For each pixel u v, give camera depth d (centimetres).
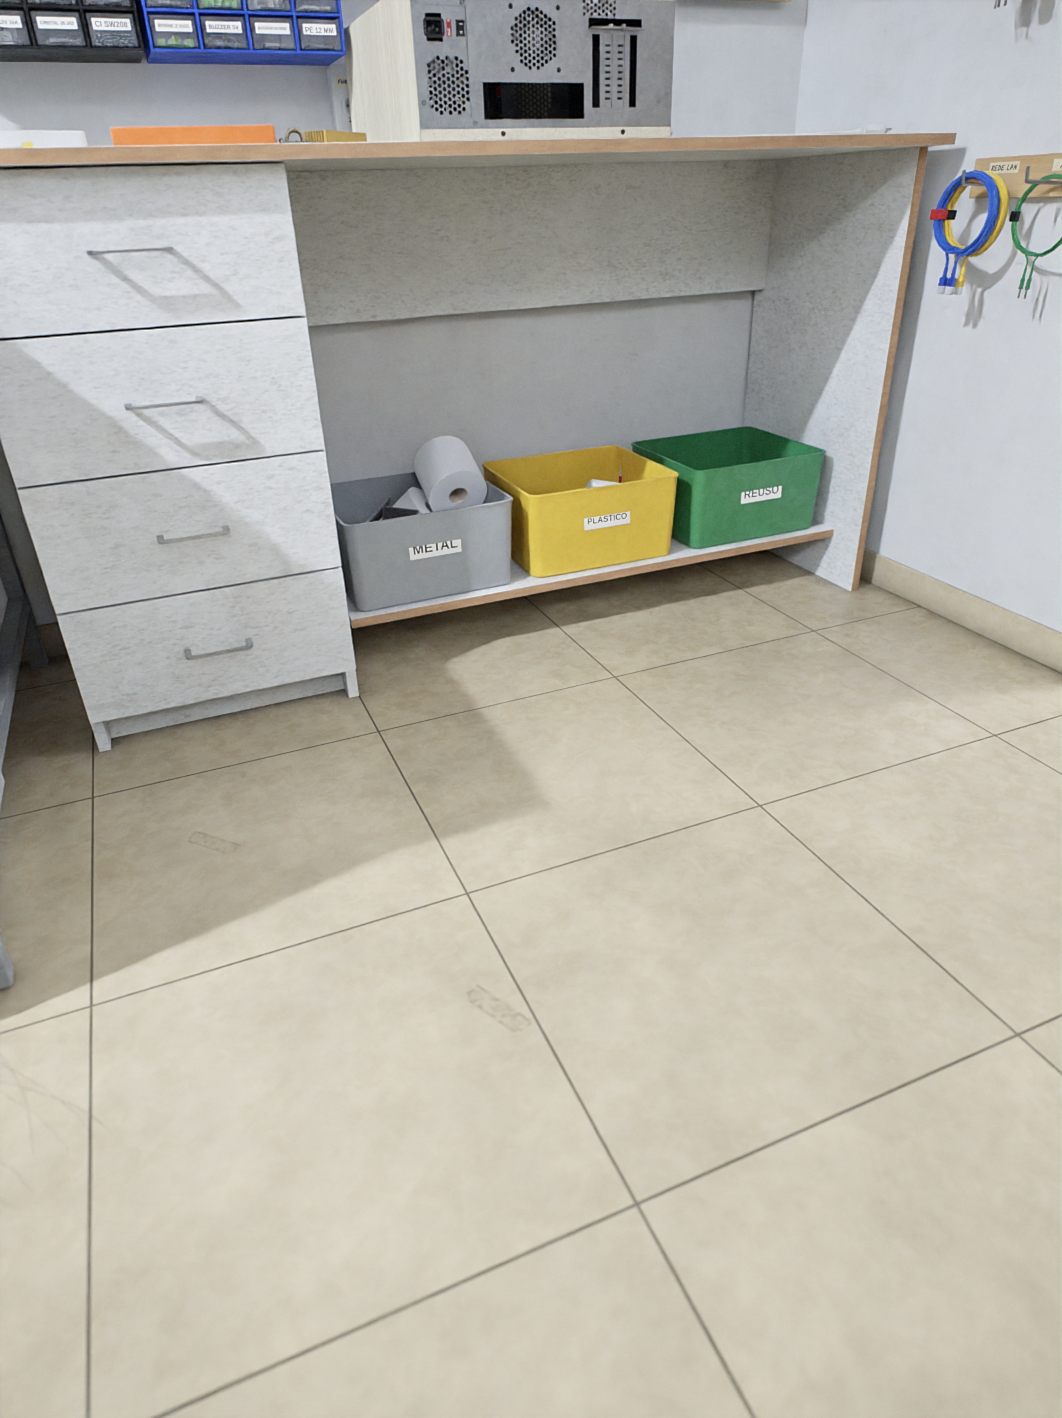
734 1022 96.4
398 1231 78.1
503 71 126.9
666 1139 84.8
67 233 115.5
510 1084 90.6
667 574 210.8
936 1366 67.8
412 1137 85.9
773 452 206.8
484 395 193.8
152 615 141.1
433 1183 81.8
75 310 119.5
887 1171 81.3
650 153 142.5
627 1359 68.9
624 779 137.3
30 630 174.8
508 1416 65.9
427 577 168.1
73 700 166.0
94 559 134.2
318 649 154.4
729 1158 82.9
